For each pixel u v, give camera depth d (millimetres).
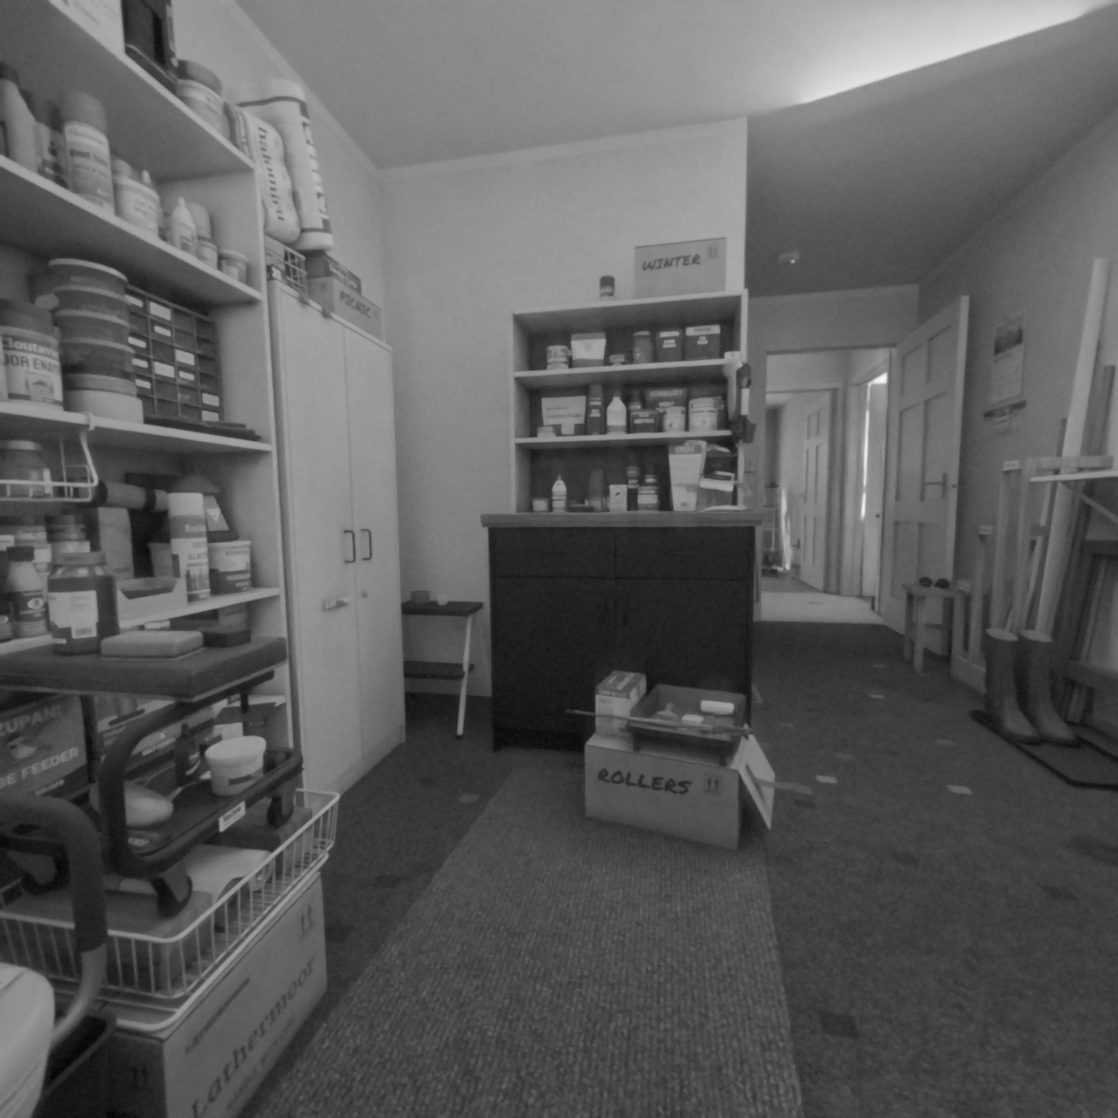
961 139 2377
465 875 1358
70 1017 621
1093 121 2285
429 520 2643
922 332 3555
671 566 1860
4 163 865
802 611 4730
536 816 1613
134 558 1364
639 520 1838
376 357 1922
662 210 2308
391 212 2540
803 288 3959
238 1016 831
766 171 2576
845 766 1915
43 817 628
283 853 1000
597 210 2360
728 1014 982
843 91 2091
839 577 5609
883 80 2041
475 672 2669
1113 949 1129
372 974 1074
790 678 2896
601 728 1655
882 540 4507
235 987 824
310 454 1571
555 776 1852
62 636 821
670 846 1465
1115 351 2197
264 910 928
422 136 2309
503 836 1517
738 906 1244
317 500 1603
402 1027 964
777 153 2447
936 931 1176
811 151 2437
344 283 1745
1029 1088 864
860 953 1119
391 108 2149
